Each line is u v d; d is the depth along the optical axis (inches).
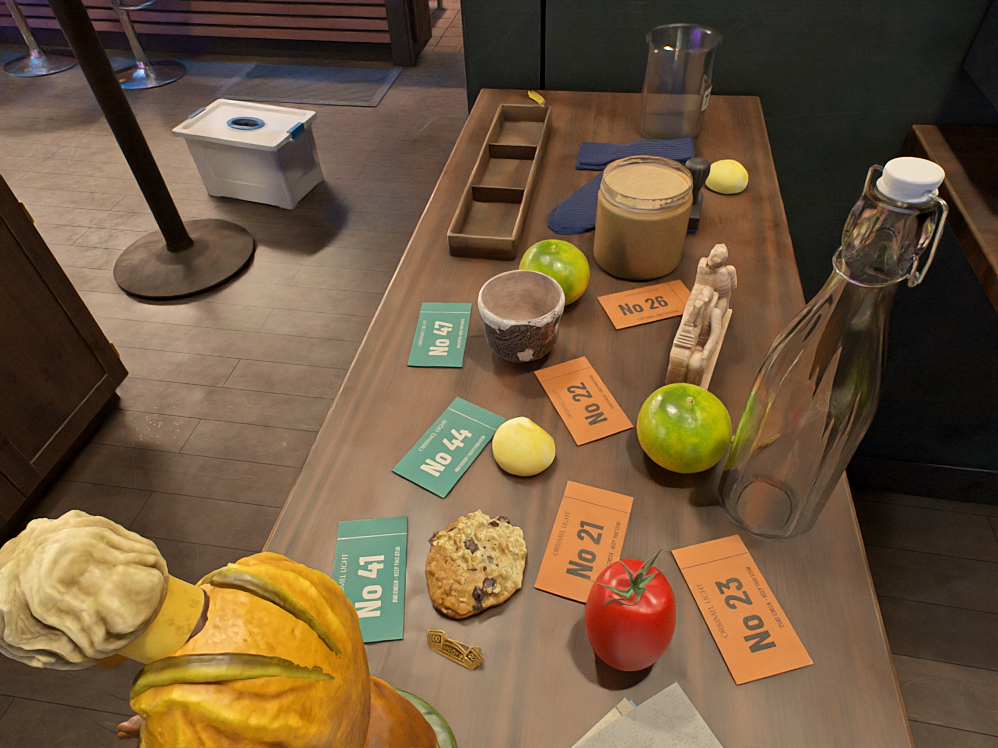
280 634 9.07
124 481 65.30
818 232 44.31
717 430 18.53
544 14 39.58
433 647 16.44
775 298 25.53
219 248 91.11
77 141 118.73
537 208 30.79
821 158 40.83
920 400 53.05
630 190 25.45
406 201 100.92
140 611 7.94
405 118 121.56
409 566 18.06
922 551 56.99
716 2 35.94
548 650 16.33
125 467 66.52
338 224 96.99
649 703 15.29
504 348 22.40
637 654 14.42
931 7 34.57
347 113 123.89
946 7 34.47
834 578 17.41
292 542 18.73
